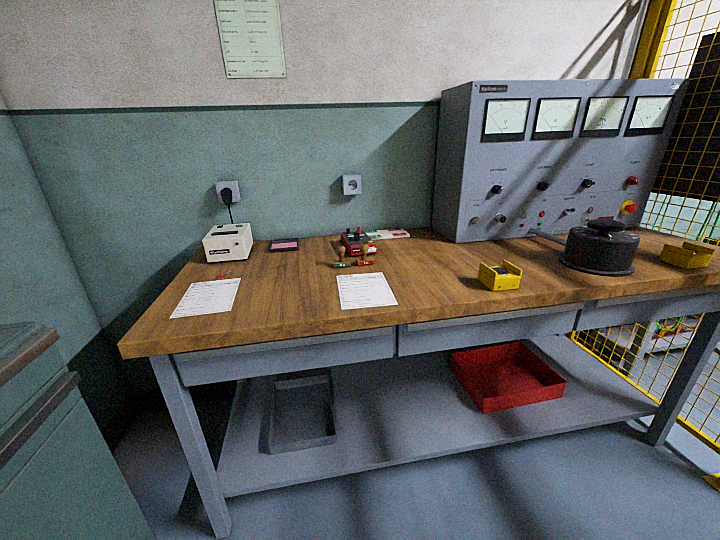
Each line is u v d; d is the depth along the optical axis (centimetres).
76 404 67.0
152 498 119.1
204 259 115.0
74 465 64.7
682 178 120.2
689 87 116.7
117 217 121.4
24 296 102.5
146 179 118.0
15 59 98.5
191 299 85.8
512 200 118.6
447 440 120.1
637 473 121.7
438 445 118.3
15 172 103.7
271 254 117.6
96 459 71.0
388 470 126.0
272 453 116.3
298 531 107.5
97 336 134.9
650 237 121.1
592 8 121.0
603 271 91.2
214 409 157.7
